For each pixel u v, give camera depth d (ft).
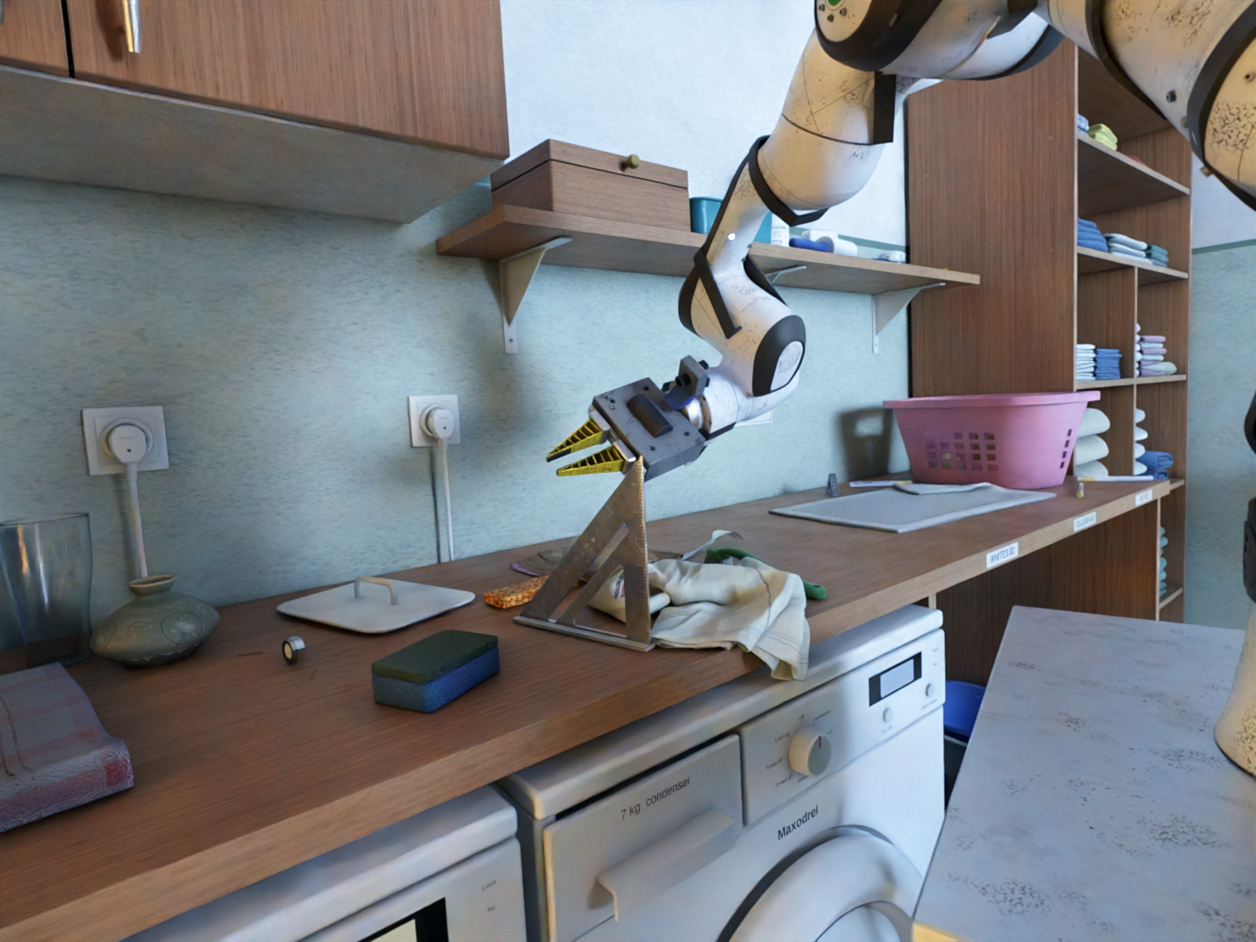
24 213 2.537
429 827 1.552
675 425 2.746
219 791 1.445
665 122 4.442
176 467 2.857
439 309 3.540
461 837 1.529
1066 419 4.675
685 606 2.407
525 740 1.658
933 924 0.891
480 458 3.713
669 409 2.797
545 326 3.936
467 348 3.644
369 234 3.309
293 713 1.806
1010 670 1.653
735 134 4.847
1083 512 3.893
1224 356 7.072
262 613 2.749
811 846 2.394
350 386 3.279
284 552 3.125
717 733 2.031
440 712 1.765
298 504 3.154
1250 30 0.930
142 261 2.762
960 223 5.855
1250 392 6.941
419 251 3.464
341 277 3.236
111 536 2.731
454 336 3.596
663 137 4.436
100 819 1.365
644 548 2.095
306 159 2.490
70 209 2.618
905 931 2.558
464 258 3.615
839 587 2.681
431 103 2.405
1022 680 1.595
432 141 2.412
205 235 2.892
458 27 2.456
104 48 1.843
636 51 4.276
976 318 5.826
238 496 3.002
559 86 3.940
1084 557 5.294
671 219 3.569
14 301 2.528
